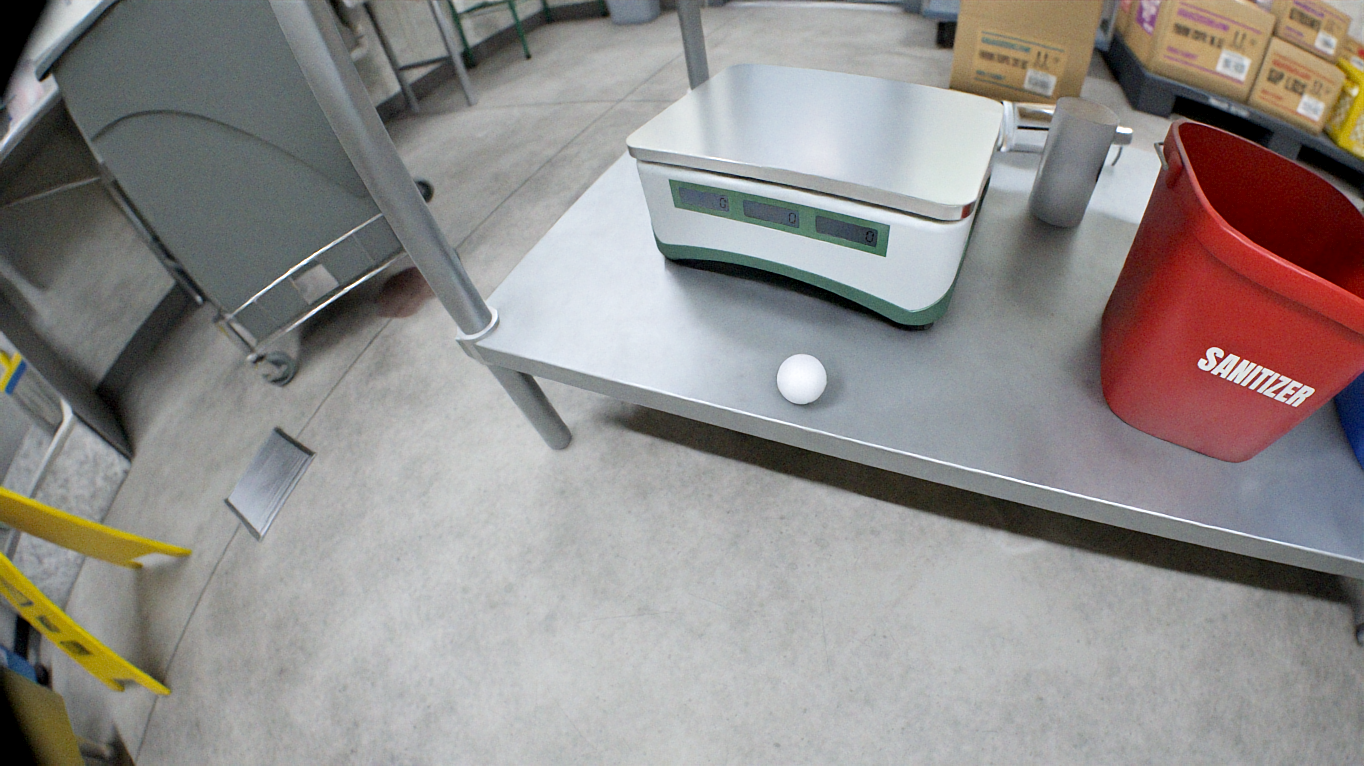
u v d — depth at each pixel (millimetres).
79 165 670
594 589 608
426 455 752
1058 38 1109
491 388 825
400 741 490
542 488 701
